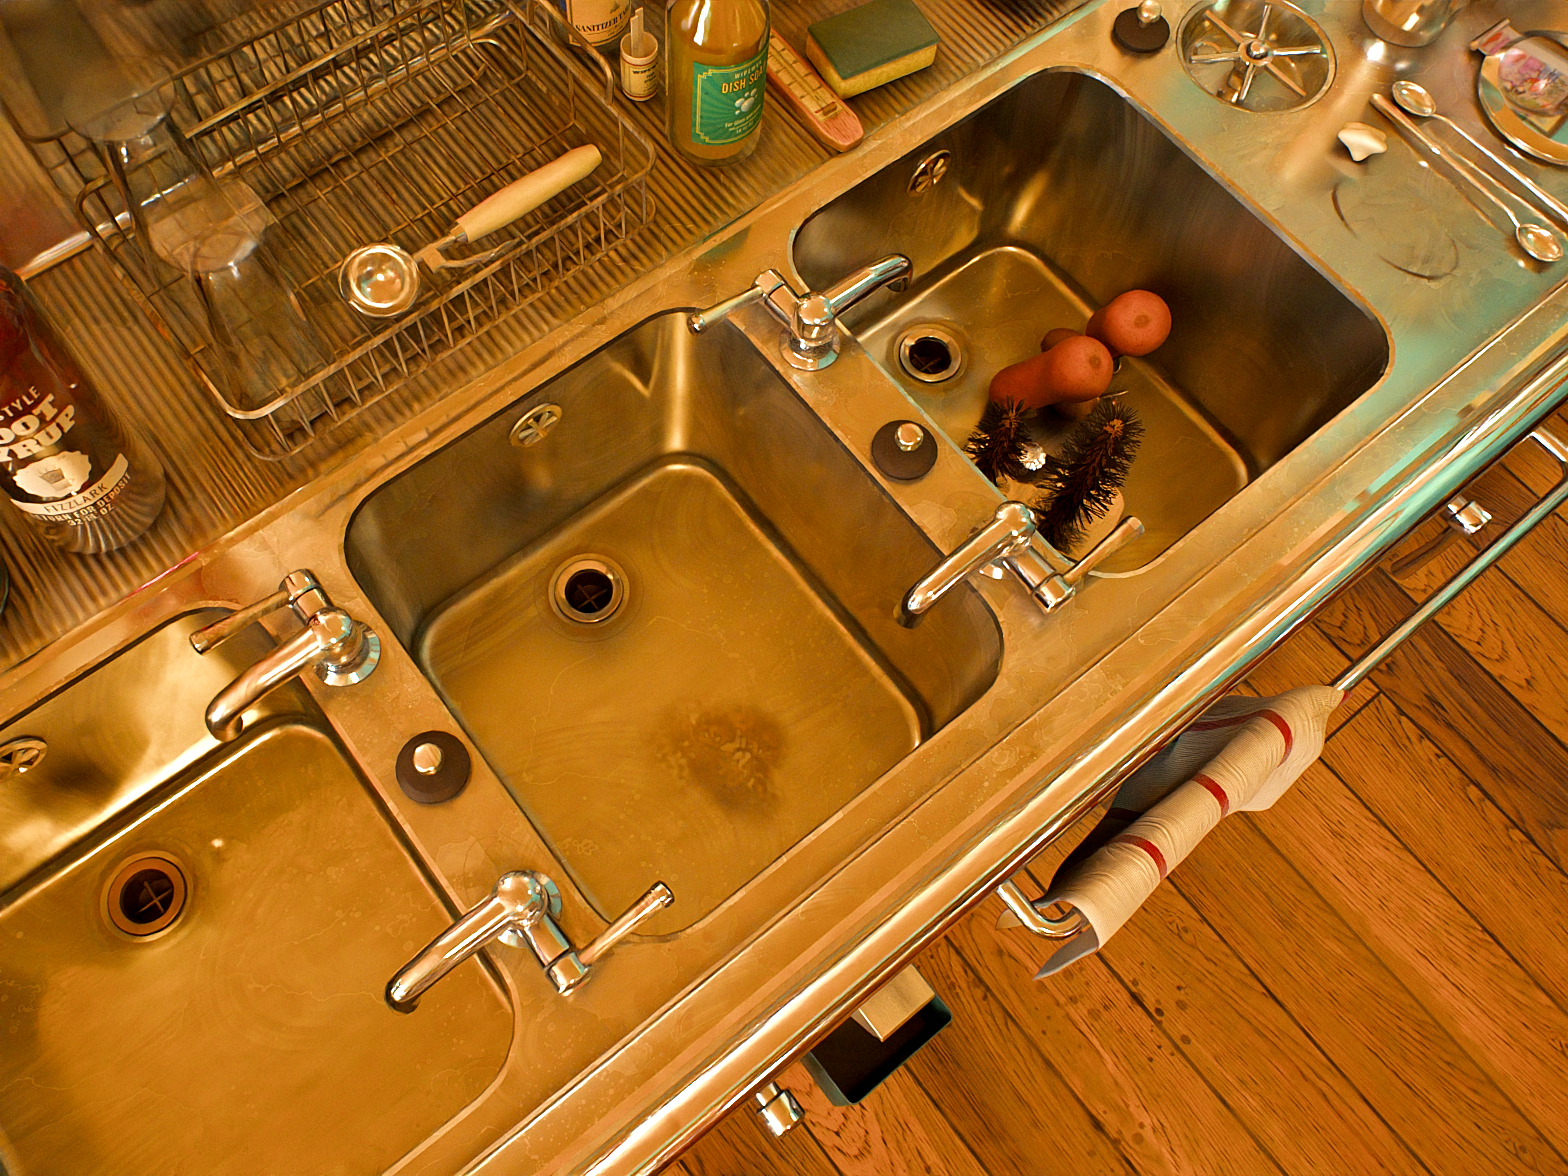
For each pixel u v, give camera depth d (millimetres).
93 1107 1000
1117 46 1141
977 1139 1525
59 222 1000
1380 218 1076
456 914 1058
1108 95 1138
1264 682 1761
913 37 1092
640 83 1077
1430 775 1717
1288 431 1177
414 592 1103
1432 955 1625
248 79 1012
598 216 1051
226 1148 991
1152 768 1083
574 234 1042
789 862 852
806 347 985
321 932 1056
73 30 888
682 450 1215
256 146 1029
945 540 947
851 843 858
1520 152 1108
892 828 846
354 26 1039
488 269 933
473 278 930
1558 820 1698
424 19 1080
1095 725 875
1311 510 944
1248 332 1159
